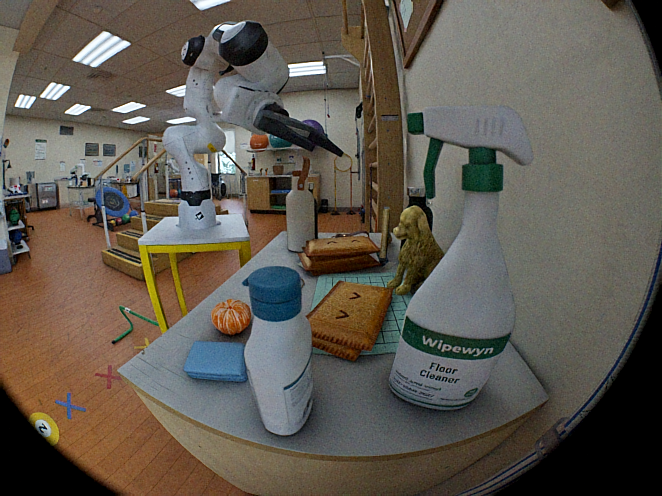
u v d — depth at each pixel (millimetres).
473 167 126
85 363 496
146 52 2568
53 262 1361
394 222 926
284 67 455
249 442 96
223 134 845
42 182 3683
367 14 904
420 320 139
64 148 4555
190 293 1567
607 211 67
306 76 4307
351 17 2312
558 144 144
